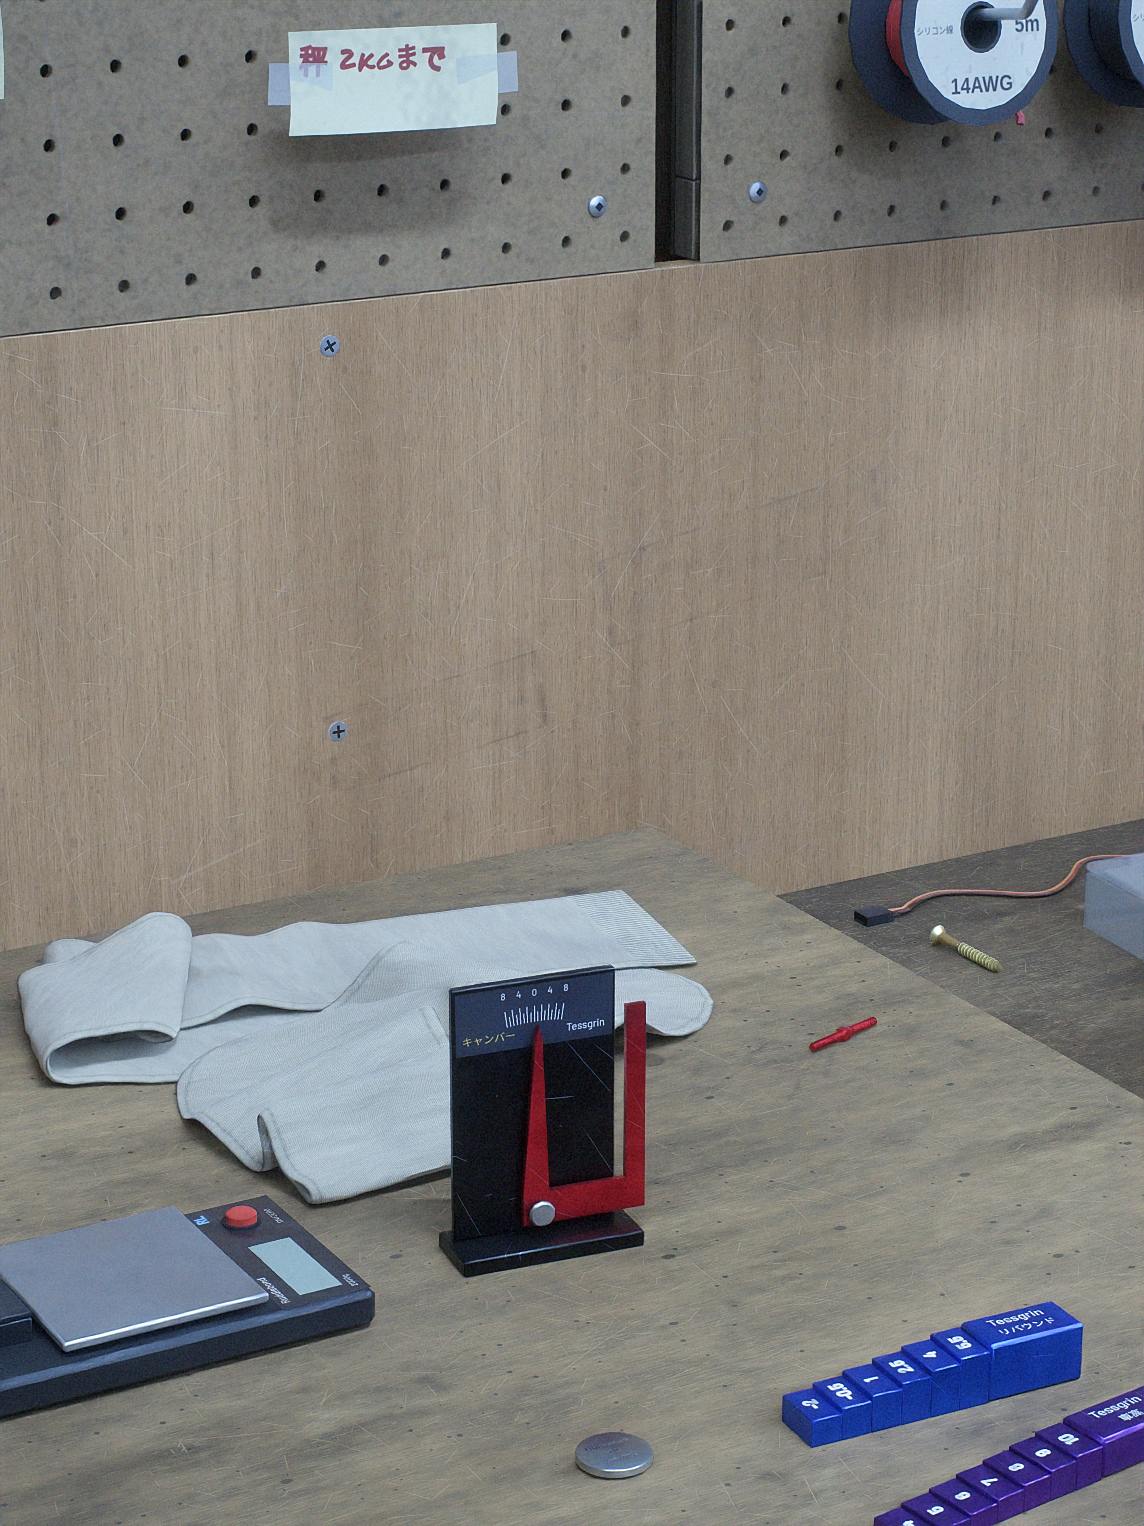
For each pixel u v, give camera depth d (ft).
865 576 4.538
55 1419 2.992
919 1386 2.980
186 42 3.858
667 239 4.394
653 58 4.165
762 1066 3.727
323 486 4.098
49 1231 3.343
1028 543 4.661
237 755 4.139
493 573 4.250
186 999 3.861
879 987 3.942
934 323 4.483
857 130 4.341
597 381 4.250
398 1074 3.479
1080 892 4.612
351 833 4.249
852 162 4.351
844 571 4.519
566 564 4.299
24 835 4.025
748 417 4.377
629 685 4.397
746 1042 3.790
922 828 4.703
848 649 4.557
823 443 4.446
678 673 4.430
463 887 4.251
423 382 4.128
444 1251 3.297
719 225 4.277
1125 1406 2.938
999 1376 3.018
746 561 4.436
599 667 4.366
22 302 3.844
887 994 3.922
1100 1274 3.257
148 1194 3.422
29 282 3.842
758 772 4.537
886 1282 3.242
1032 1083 3.683
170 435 3.980
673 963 3.989
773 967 4.000
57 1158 3.502
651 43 4.158
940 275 4.467
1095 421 4.662
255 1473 2.906
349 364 4.071
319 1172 3.406
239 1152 3.482
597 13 4.110
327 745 4.198
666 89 4.334
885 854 4.683
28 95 3.782
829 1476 2.902
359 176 4.011
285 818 4.196
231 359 3.993
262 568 4.087
